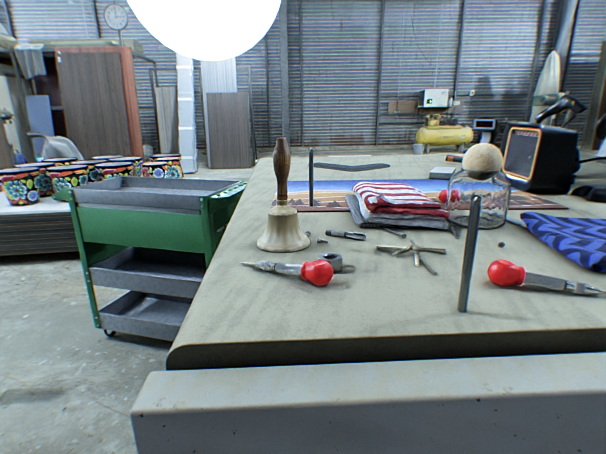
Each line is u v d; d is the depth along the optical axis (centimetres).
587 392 30.0
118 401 151.3
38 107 673.4
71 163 319.0
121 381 162.6
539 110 899.6
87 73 654.7
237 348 34.1
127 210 161.5
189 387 31.0
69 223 282.0
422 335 34.6
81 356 179.7
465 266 36.9
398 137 1053.4
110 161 337.3
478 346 35.2
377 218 64.5
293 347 34.3
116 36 944.4
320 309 39.2
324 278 43.3
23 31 932.3
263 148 1037.2
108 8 630.3
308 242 57.5
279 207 55.9
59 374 167.6
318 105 1017.4
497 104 1037.9
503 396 29.7
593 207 76.3
